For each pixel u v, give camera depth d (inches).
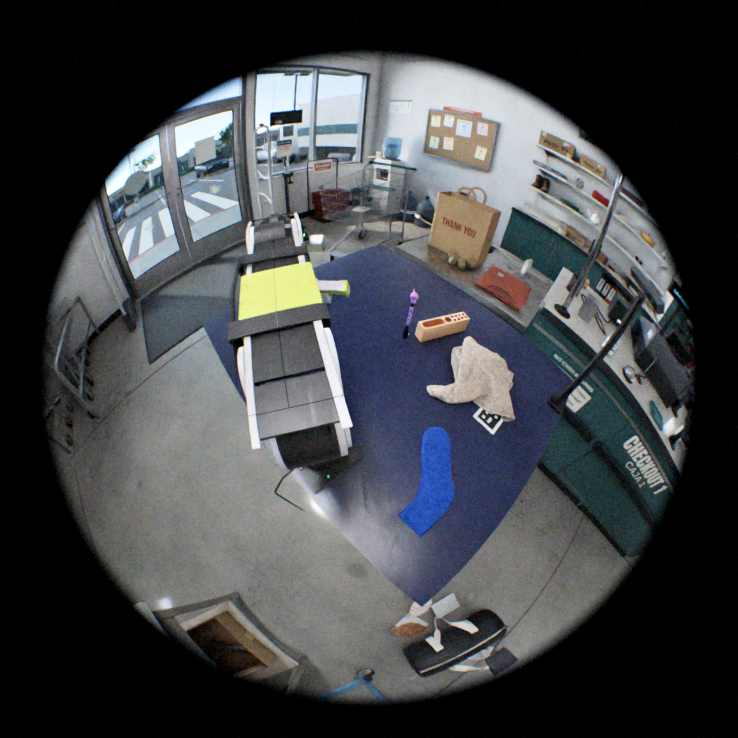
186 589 30.01
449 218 43.31
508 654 14.18
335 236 113.51
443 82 52.76
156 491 42.71
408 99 74.32
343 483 21.01
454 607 34.30
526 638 24.64
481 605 34.02
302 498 47.95
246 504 45.67
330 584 37.79
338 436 7.72
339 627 31.72
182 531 38.85
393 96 76.70
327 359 6.72
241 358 6.36
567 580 33.10
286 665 20.02
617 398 27.89
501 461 22.64
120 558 27.01
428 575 16.43
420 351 30.14
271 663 19.65
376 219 130.83
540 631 24.84
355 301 34.74
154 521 38.03
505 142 65.72
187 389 60.18
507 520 45.92
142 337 70.73
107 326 74.39
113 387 57.09
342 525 18.87
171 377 61.91
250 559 38.75
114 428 49.14
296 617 32.20
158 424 53.00
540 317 34.96
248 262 8.73
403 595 36.89
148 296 85.54
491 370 25.85
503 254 54.05
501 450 23.33
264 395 6.05
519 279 45.83
